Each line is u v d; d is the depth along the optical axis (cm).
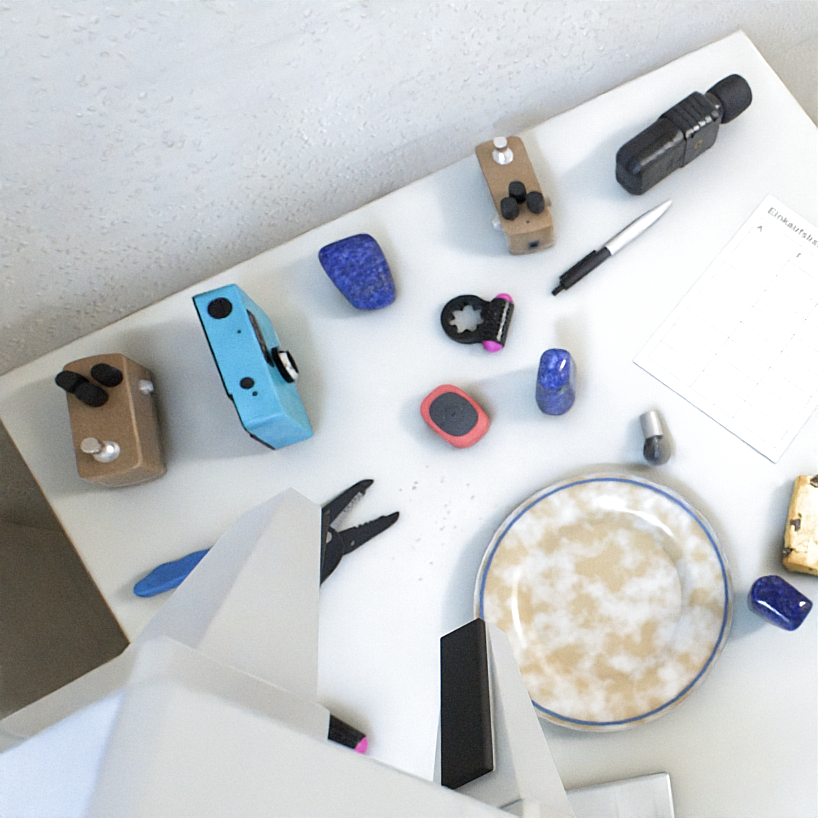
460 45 58.5
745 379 64.3
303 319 59.8
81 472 51.4
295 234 65.8
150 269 59.4
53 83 43.1
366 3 50.6
